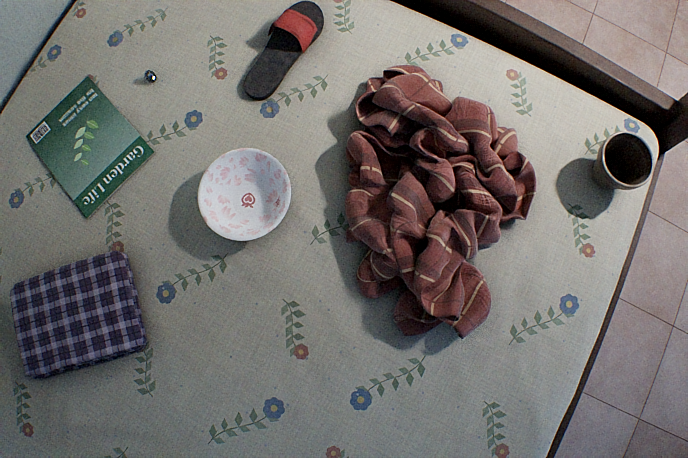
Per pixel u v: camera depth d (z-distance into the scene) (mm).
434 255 863
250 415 907
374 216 945
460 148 913
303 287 956
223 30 1082
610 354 1419
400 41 1071
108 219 987
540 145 1016
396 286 951
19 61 1122
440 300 884
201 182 934
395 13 1089
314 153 1014
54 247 973
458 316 851
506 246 968
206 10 1094
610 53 1644
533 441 895
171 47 1071
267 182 979
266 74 1039
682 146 1567
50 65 1071
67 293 907
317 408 913
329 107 1036
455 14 1096
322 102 1039
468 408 909
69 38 1085
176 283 956
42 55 1083
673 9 1693
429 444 899
